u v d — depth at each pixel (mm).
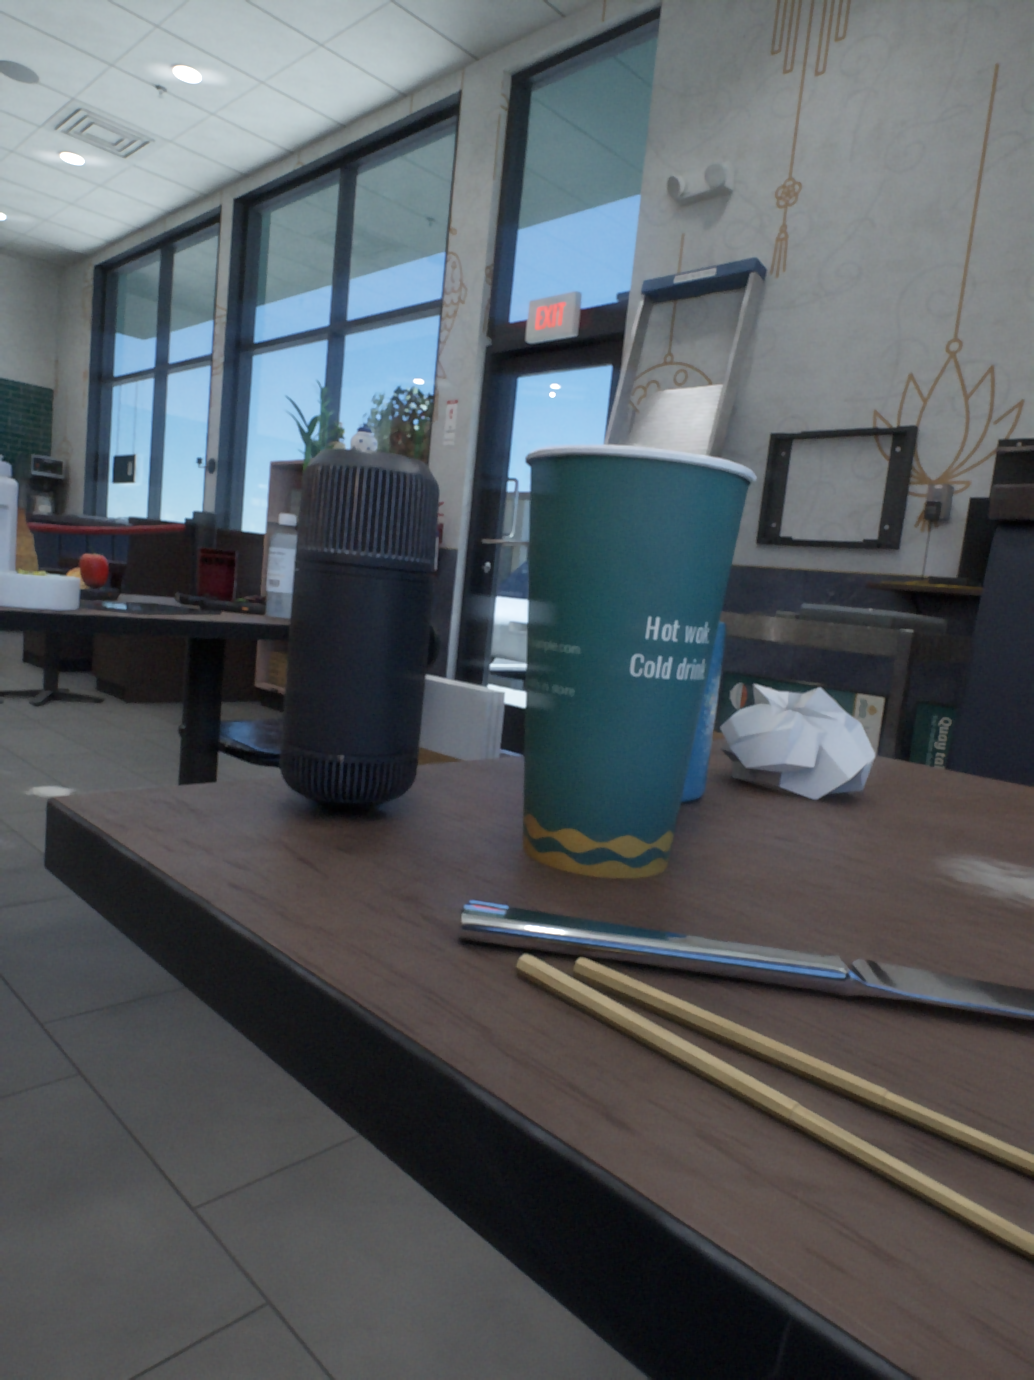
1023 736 1125
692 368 3770
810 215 3393
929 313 3093
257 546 5550
